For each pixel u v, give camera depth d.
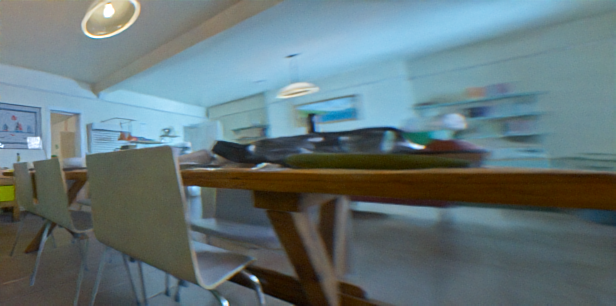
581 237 1.804
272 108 4.865
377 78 3.701
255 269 0.739
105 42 2.938
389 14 2.502
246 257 0.644
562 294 1.055
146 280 1.269
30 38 2.812
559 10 2.497
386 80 3.623
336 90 4.078
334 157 0.396
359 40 3.022
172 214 0.532
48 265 1.495
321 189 0.369
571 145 2.695
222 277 0.548
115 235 0.720
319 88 4.265
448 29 2.813
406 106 3.471
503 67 3.021
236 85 4.626
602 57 2.570
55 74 3.890
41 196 1.244
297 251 0.493
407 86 3.613
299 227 0.450
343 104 4.002
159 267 0.595
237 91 5.003
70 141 6.079
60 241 1.986
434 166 0.322
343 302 0.580
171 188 0.526
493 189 0.256
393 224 2.296
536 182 0.238
